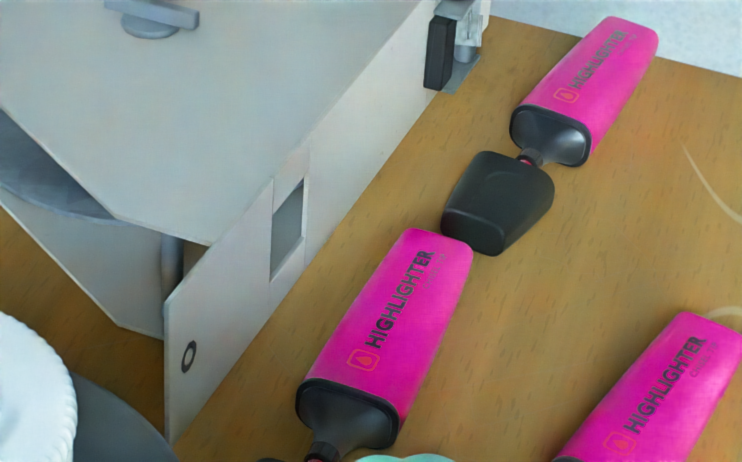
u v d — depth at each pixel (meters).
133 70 0.508
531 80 0.600
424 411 0.464
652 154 0.572
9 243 0.503
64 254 0.494
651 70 0.614
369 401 0.442
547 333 0.495
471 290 0.507
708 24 1.138
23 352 0.278
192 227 0.449
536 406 0.470
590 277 0.517
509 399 0.471
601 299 0.509
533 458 0.454
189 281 0.424
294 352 0.478
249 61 0.516
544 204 0.526
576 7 1.160
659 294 0.514
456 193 0.518
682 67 0.618
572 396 0.475
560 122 0.552
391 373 0.449
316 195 0.497
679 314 0.485
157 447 0.300
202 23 0.532
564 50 0.619
